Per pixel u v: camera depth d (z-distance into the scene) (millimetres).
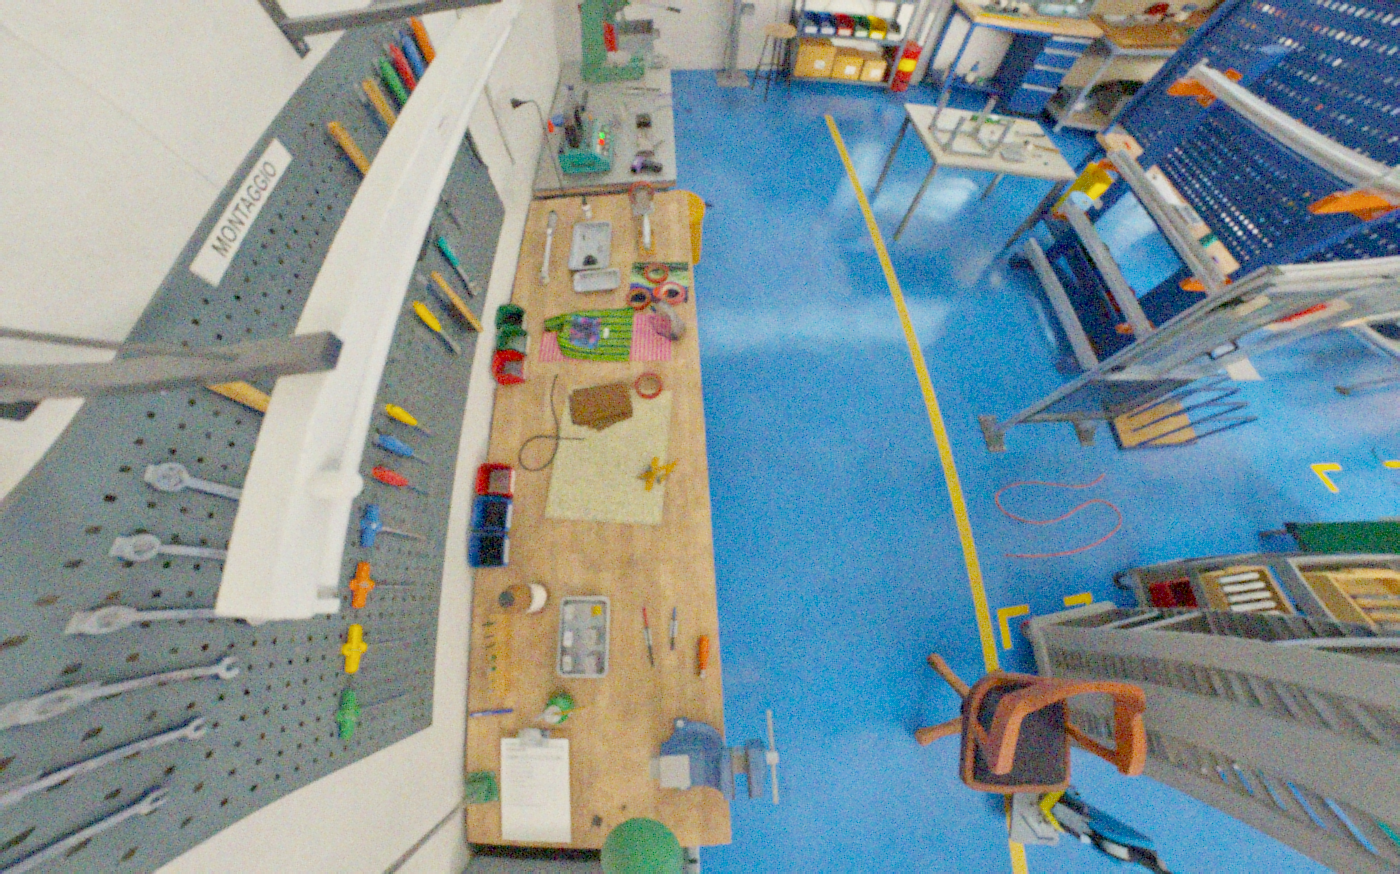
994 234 3030
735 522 2195
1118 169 1955
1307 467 2296
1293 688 887
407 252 426
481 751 1054
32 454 318
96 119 365
